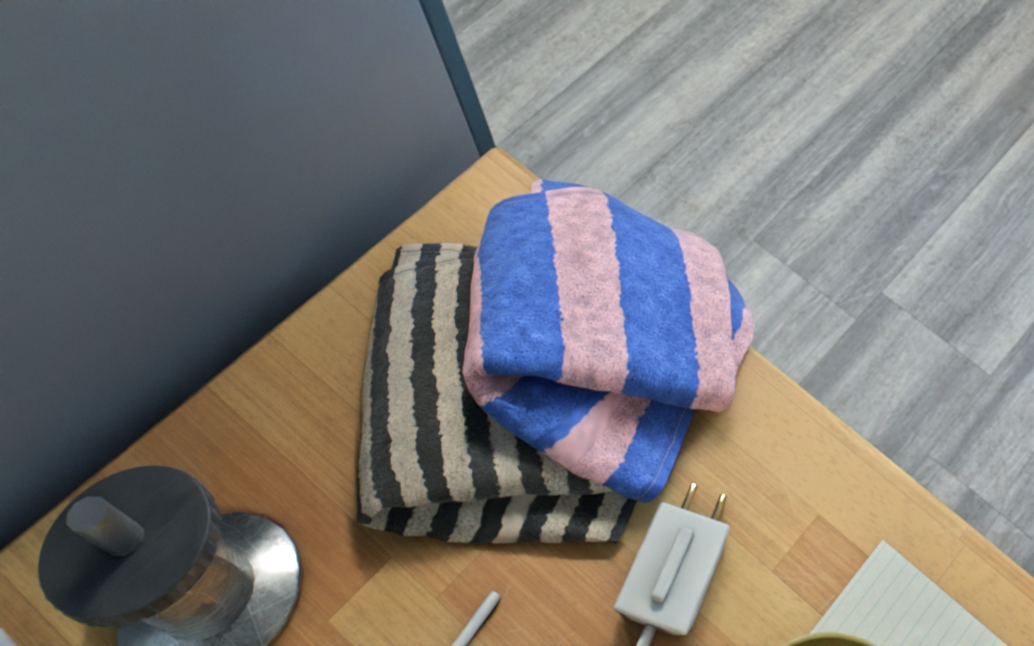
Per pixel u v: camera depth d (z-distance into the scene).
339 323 0.872
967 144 2.036
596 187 1.939
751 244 1.911
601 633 0.784
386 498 0.777
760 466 0.843
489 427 0.808
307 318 0.872
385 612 0.781
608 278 0.848
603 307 0.833
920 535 0.829
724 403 0.838
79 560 0.672
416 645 0.773
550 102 2.011
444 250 0.885
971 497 1.740
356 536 0.802
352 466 0.824
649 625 0.777
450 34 0.899
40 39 0.647
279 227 0.866
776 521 0.826
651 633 0.776
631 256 0.868
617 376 0.807
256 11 0.743
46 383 0.784
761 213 1.939
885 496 0.840
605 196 0.917
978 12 2.178
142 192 0.755
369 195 0.924
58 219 0.719
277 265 0.888
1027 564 1.701
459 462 0.791
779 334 1.839
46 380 0.782
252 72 0.768
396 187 0.944
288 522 0.804
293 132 0.824
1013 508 1.738
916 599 0.808
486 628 0.781
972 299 1.894
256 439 0.828
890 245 1.929
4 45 0.634
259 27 0.752
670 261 0.880
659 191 1.945
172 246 0.799
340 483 0.818
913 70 2.103
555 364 0.794
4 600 0.771
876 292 1.887
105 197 0.736
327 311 0.876
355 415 0.840
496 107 1.998
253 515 0.799
